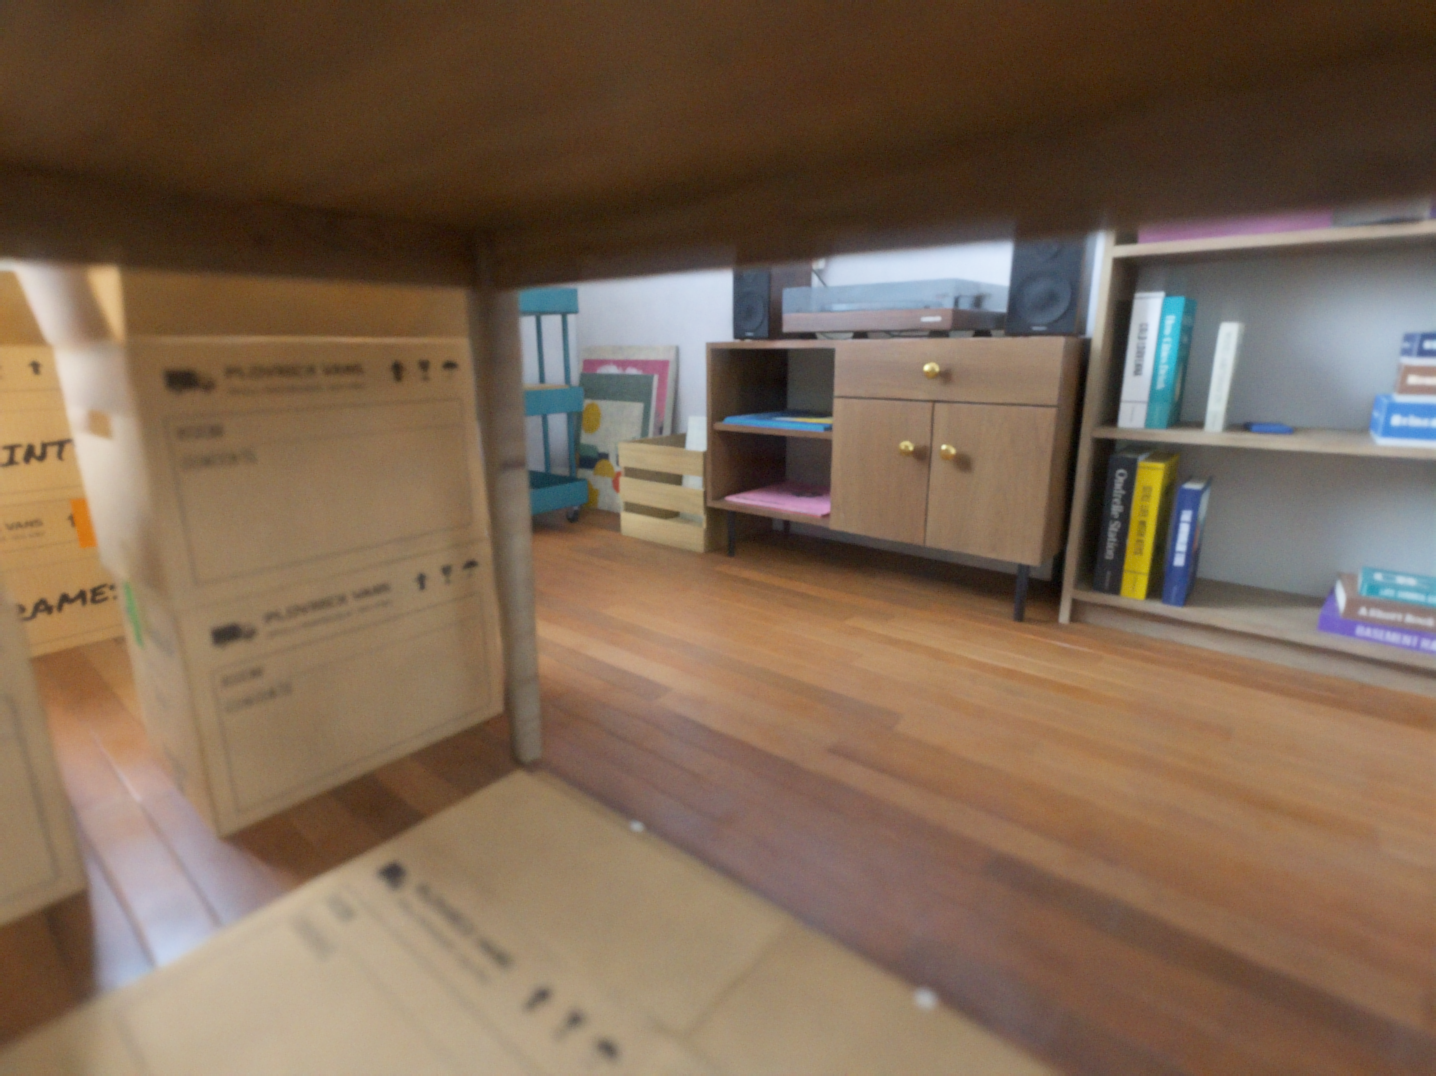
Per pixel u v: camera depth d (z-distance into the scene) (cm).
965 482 150.7
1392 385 133.9
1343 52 35.0
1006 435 143.5
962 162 50.4
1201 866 82.5
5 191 55.6
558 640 147.4
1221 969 68.9
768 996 59.7
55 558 141.5
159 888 80.2
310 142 48.9
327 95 39.9
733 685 127.3
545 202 69.7
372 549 97.4
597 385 268.1
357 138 48.1
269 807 92.0
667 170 57.4
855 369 162.0
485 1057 54.7
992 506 148.0
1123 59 35.7
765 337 188.5
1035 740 108.9
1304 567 147.4
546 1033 56.5
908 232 53.8
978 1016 64.3
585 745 108.4
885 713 117.3
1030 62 35.9
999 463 145.4
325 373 89.4
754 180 61.1
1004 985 67.3
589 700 122.2
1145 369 141.1
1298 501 146.0
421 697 106.4
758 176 59.7
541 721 115.5
